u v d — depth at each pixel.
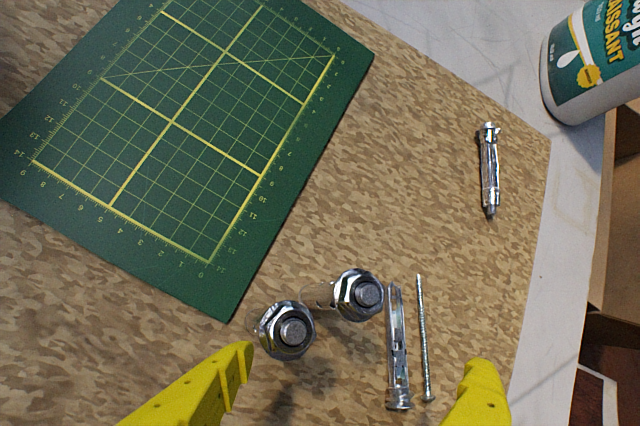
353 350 0.193
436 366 0.207
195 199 0.178
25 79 0.165
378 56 0.240
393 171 0.225
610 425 1.018
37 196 0.154
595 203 0.314
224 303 0.173
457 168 0.243
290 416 0.175
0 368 0.141
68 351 0.149
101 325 0.156
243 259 0.180
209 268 0.174
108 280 0.161
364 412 0.188
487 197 0.235
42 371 0.145
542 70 0.316
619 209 1.238
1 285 0.146
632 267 1.113
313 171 0.206
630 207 1.203
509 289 0.236
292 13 0.220
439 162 0.239
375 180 0.219
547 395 0.252
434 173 0.235
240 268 0.178
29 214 0.155
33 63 0.168
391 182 0.223
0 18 0.168
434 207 0.230
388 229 0.215
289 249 0.192
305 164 0.202
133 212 0.168
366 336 0.197
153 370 0.160
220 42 0.200
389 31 0.272
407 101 0.240
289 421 0.175
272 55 0.209
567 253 0.288
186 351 0.166
